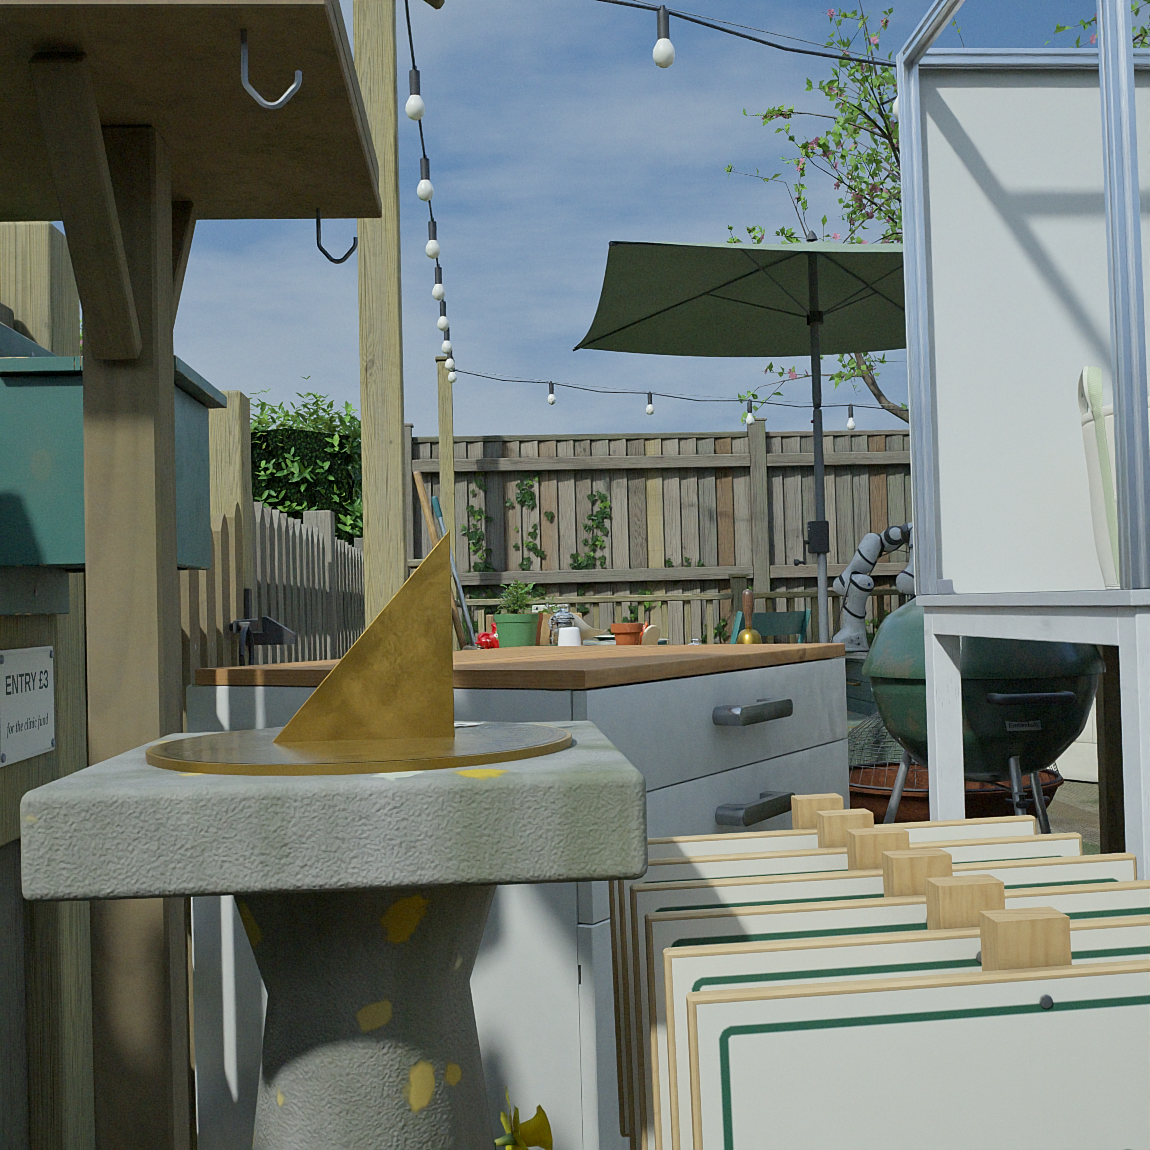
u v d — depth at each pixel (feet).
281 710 5.488
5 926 4.042
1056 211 8.004
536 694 4.808
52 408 3.636
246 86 2.451
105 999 2.856
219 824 1.935
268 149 3.102
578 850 1.971
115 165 2.905
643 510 24.151
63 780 2.042
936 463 7.926
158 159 2.946
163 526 2.921
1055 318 7.986
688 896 2.492
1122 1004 1.820
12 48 2.506
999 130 8.000
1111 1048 1.817
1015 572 7.932
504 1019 4.873
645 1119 2.477
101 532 2.882
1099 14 5.262
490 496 23.993
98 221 2.671
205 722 5.730
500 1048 4.882
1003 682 8.447
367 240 7.943
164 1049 2.862
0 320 4.127
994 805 10.515
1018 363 7.967
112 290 2.763
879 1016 1.796
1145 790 5.149
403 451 7.987
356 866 1.947
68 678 4.369
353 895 2.154
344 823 1.948
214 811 1.935
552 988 4.761
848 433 24.442
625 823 1.977
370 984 2.205
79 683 4.487
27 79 2.653
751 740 5.823
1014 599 6.338
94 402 2.888
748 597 9.786
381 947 2.192
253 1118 5.561
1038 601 6.047
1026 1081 1.808
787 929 2.266
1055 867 2.543
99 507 2.883
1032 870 2.540
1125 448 5.152
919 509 7.814
